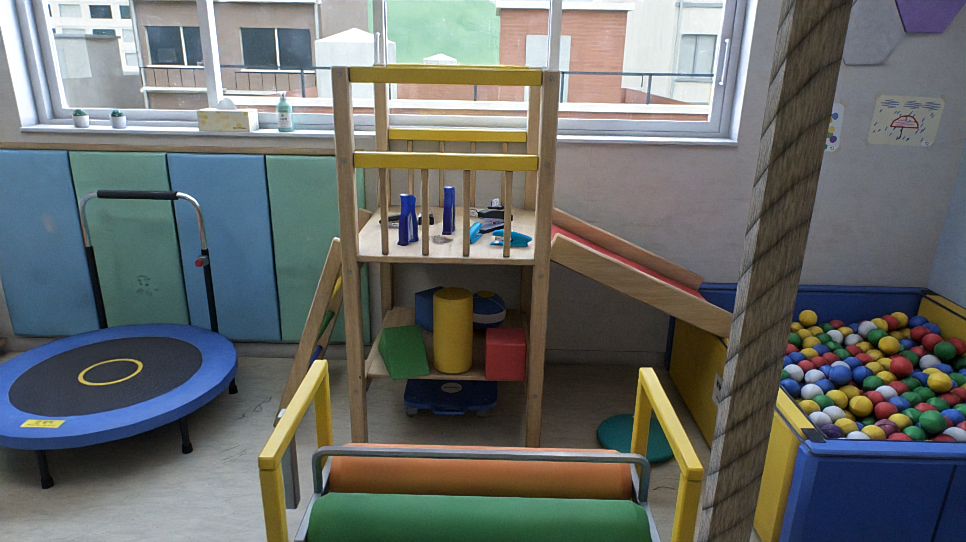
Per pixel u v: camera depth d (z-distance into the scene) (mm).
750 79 2732
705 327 2398
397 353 2390
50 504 2139
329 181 2865
